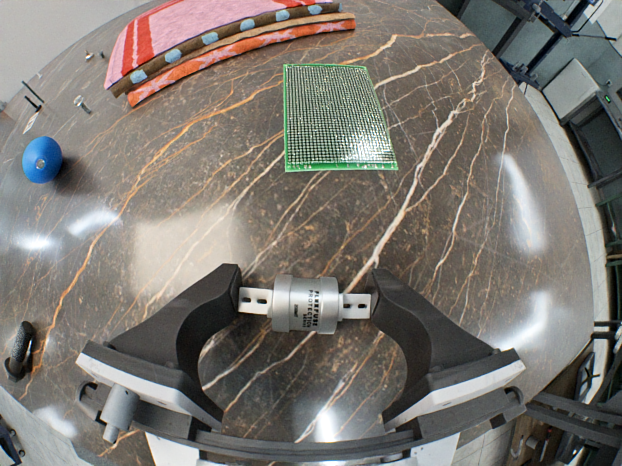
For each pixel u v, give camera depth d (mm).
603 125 1002
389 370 113
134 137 144
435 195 144
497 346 118
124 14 244
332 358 114
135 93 146
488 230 140
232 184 137
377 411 106
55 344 93
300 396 107
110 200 129
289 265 126
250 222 131
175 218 129
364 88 164
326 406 106
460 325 122
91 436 74
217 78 163
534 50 1133
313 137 147
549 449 436
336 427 102
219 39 154
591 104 1010
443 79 184
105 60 182
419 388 52
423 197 142
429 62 191
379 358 115
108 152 139
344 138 148
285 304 93
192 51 150
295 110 152
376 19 214
